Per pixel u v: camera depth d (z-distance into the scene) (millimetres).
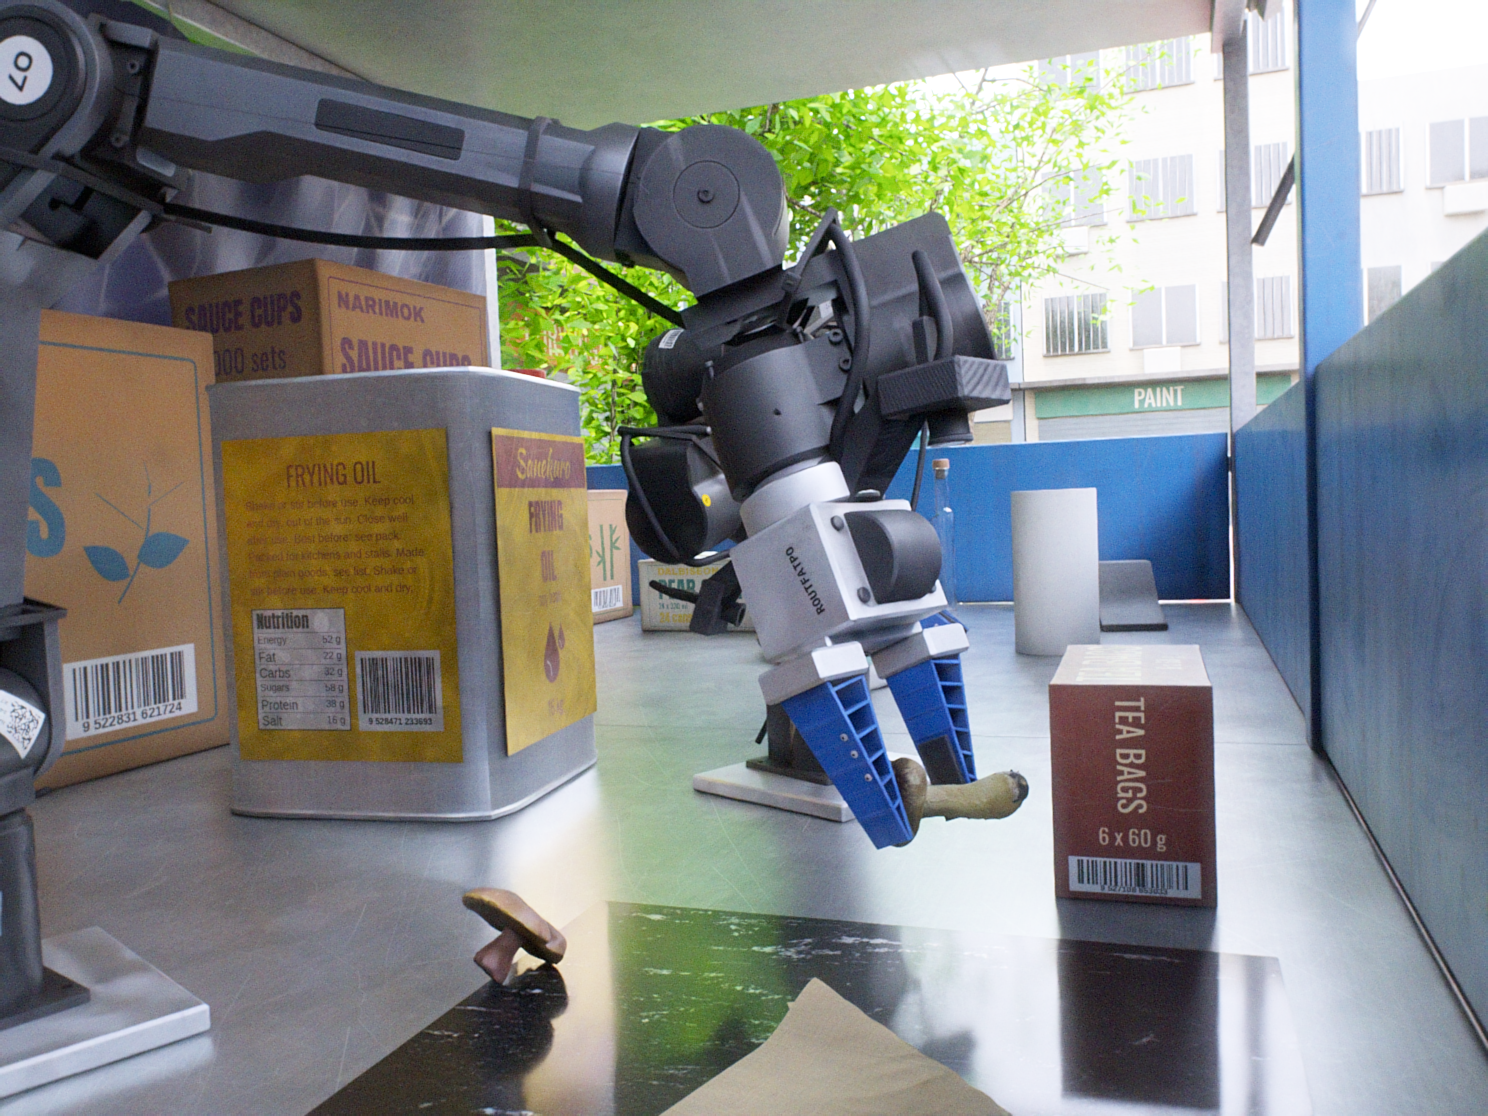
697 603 797
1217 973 551
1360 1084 449
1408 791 619
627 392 8475
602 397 8424
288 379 892
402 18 2041
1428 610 560
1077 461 2325
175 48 486
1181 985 539
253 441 903
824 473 459
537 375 1034
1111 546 2313
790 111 8547
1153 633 1830
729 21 2110
